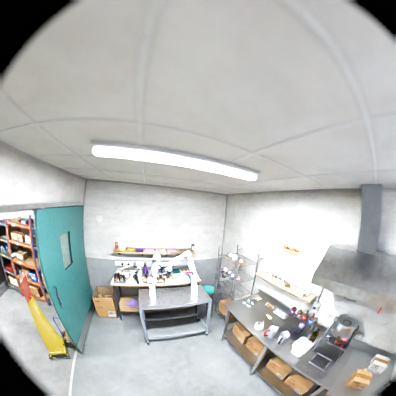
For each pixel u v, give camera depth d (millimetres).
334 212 1186
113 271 2185
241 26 104
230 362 1264
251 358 1188
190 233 2897
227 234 3123
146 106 369
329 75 150
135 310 1908
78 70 127
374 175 530
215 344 1653
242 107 371
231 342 1538
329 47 80
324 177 908
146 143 686
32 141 314
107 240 2148
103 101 291
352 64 84
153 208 2544
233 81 264
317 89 210
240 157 834
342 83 150
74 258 1408
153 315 2168
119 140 616
